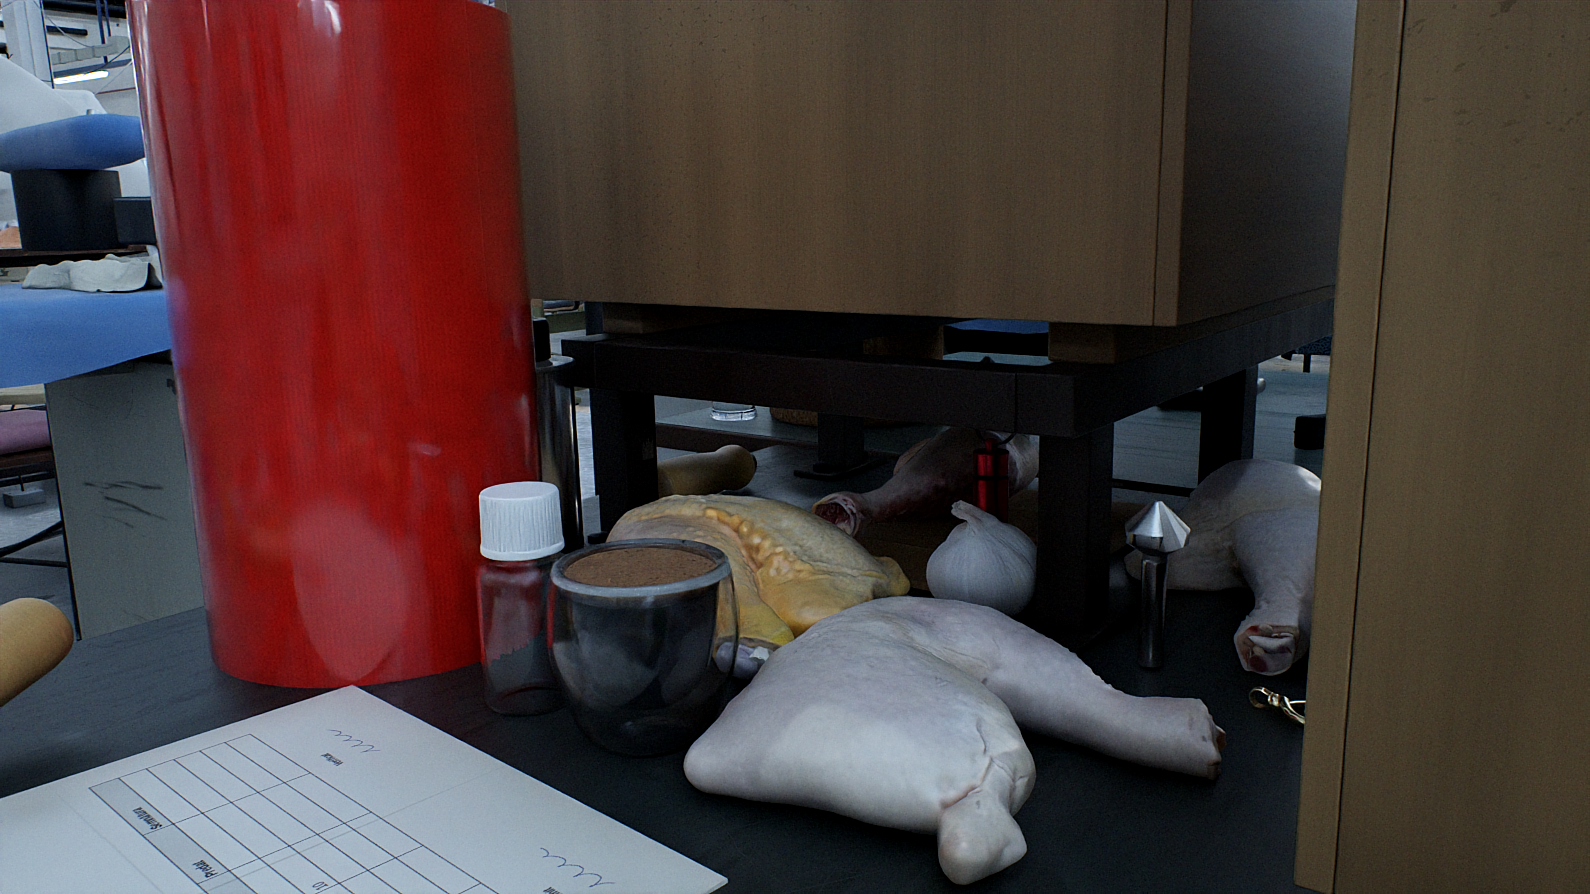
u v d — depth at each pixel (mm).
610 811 364
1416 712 260
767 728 355
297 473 446
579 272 610
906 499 651
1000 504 558
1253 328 642
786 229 528
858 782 333
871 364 510
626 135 574
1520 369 237
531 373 509
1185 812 357
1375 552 259
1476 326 240
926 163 480
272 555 454
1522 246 233
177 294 450
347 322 437
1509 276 235
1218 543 547
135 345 1322
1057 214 451
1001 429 478
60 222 1563
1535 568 241
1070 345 489
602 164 587
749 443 965
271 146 421
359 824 357
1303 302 712
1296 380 1188
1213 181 447
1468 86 233
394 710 438
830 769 337
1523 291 234
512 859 336
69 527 1665
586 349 613
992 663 402
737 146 536
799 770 343
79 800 376
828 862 333
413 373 451
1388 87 242
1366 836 271
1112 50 428
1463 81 234
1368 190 247
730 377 558
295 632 459
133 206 1626
